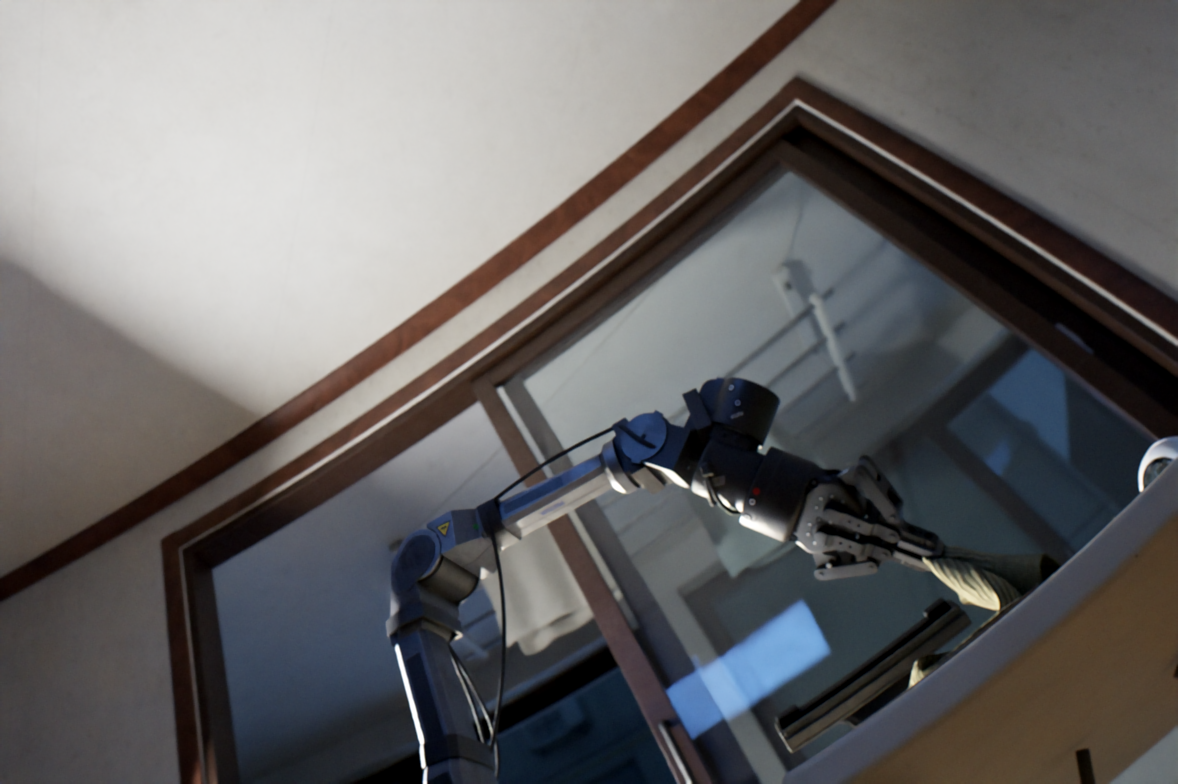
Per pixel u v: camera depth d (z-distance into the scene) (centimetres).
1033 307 115.6
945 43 161.6
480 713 277.2
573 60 205.9
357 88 206.6
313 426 229.6
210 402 236.4
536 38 203.7
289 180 214.1
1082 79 127.5
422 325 226.9
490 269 222.7
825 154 176.8
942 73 157.6
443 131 211.0
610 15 202.2
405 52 203.9
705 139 202.4
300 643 276.2
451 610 83.2
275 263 221.8
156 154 210.7
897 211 152.1
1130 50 121.3
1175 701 49.2
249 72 204.5
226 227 217.9
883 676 59.7
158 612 212.1
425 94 207.6
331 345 231.3
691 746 108.1
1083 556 37.9
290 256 221.3
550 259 213.9
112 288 222.9
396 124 210.0
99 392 234.1
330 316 228.0
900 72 167.4
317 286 224.6
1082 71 128.4
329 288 225.0
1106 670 40.9
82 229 216.9
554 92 208.6
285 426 235.5
